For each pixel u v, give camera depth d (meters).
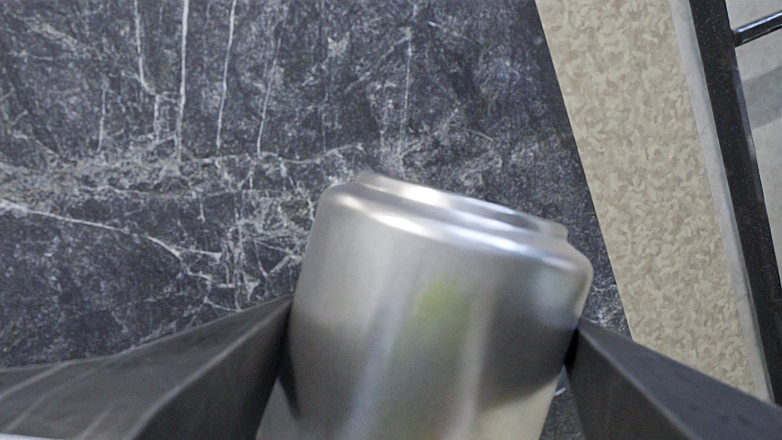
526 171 0.138
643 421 0.057
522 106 0.135
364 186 0.087
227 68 0.118
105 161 0.116
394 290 0.071
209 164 0.121
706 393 0.058
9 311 0.117
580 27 0.135
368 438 0.073
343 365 0.075
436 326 0.070
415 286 0.070
